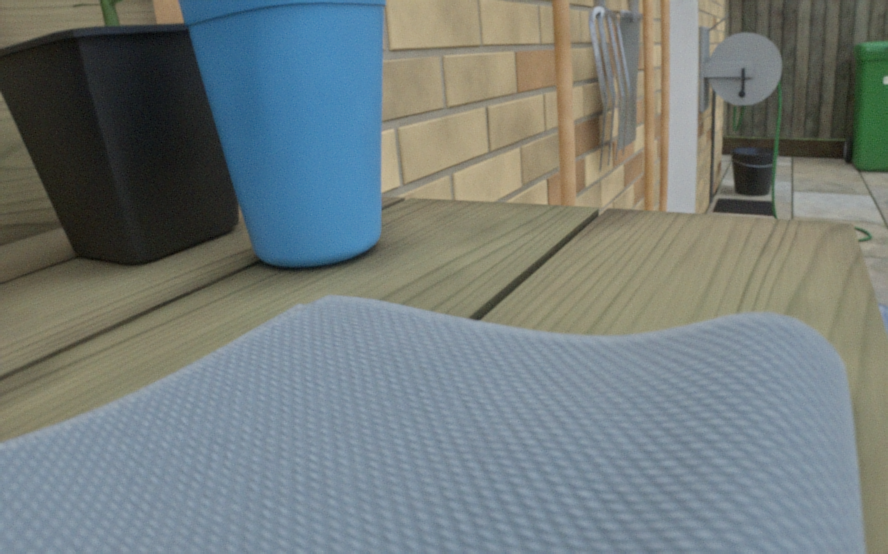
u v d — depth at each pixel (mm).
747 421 86
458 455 99
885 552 76
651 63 1397
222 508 91
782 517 69
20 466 97
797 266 181
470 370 125
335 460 102
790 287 166
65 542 80
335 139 201
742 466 78
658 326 151
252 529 86
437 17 713
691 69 2610
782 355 100
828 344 109
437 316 154
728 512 71
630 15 1204
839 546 68
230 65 190
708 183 3288
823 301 155
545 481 88
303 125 193
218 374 132
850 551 68
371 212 223
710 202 3326
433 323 150
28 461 98
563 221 251
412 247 234
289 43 182
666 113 1668
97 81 206
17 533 81
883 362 123
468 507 87
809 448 81
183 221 254
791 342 103
